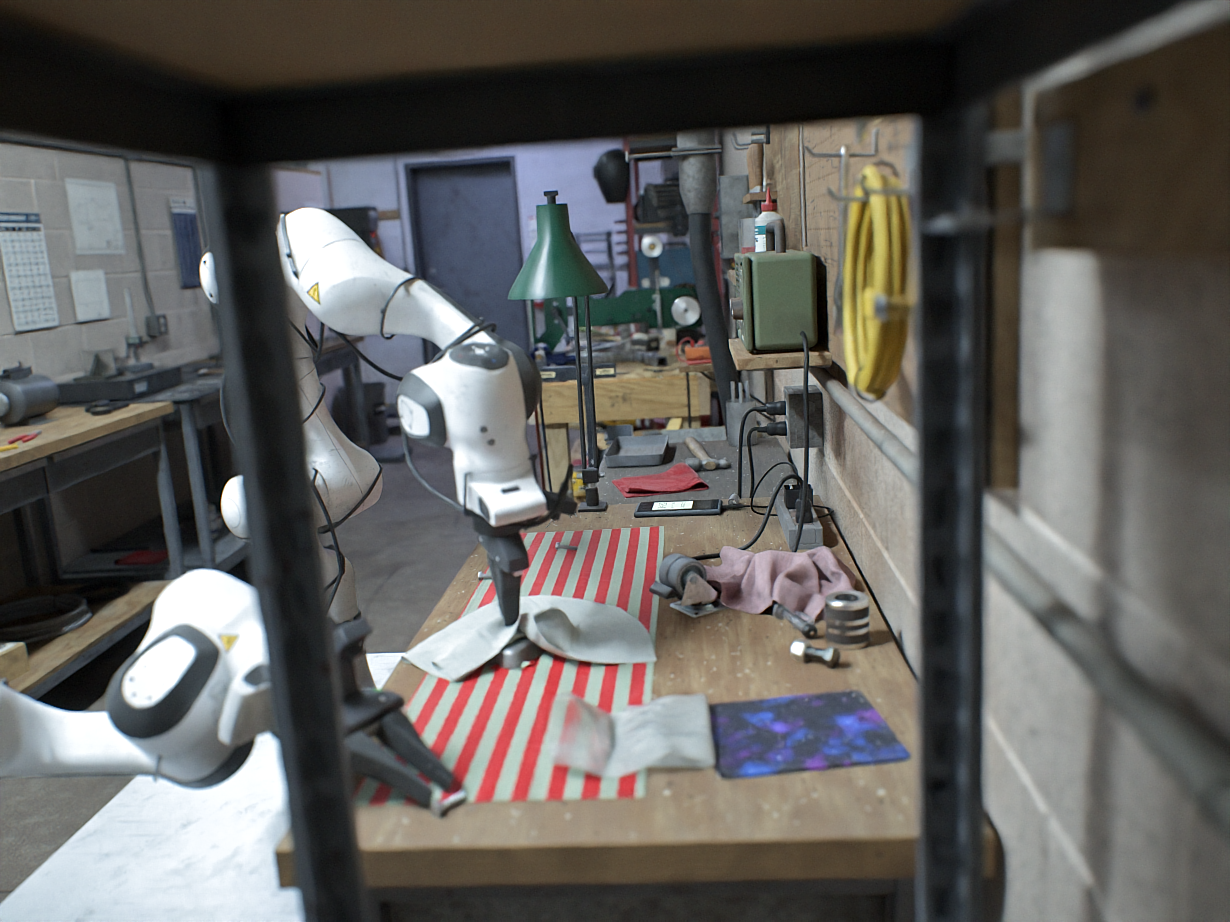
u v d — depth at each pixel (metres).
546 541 1.793
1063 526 0.690
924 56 0.585
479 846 0.897
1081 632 0.599
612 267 8.816
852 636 1.247
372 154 0.617
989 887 0.928
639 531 1.815
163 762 1.022
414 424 1.241
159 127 0.538
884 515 1.359
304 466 0.663
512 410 1.188
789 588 1.369
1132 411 0.572
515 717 1.133
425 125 0.612
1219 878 0.502
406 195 9.682
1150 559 0.559
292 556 0.677
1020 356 0.763
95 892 1.192
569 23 0.478
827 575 1.442
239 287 0.652
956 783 0.677
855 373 1.027
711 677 1.202
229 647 1.013
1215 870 0.505
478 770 1.024
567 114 0.605
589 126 0.605
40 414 3.722
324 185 9.716
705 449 2.667
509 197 9.796
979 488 0.613
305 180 7.614
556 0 0.431
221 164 0.597
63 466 3.382
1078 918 0.700
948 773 0.676
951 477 0.636
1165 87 0.430
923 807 0.682
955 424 0.630
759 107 0.597
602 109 0.603
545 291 1.563
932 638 0.658
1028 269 0.735
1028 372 0.747
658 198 5.808
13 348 4.235
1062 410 0.681
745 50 0.575
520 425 1.203
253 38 0.464
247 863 1.229
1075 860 0.704
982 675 0.637
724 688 1.171
